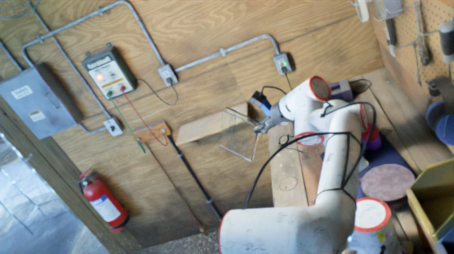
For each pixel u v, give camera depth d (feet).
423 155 4.494
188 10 6.306
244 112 6.905
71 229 11.882
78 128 7.705
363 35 6.422
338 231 2.060
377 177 4.138
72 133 7.780
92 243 10.824
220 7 6.258
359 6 5.391
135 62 6.857
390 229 3.135
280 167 5.421
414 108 5.276
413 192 3.122
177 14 6.349
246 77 6.935
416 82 4.517
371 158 4.788
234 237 2.231
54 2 6.321
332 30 6.396
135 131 7.636
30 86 6.832
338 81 6.300
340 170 2.433
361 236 3.153
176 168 8.179
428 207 3.116
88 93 7.247
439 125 3.195
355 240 3.210
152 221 9.111
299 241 2.038
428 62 3.625
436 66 3.596
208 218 8.979
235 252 2.218
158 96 7.078
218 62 6.793
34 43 6.733
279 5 6.202
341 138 2.729
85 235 11.303
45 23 6.525
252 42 6.565
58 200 12.928
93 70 6.676
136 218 9.076
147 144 7.858
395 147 4.796
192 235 9.326
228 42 6.582
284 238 2.078
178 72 6.932
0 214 14.976
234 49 6.647
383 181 4.055
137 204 8.819
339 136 2.758
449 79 3.086
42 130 7.355
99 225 9.255
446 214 2.997
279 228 2.117
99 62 6.588
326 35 6.448
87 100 7.333
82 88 7.193
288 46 6.581
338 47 6.555
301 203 4.668
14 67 7.007
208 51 6.687
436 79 3.125
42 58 6.886
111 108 7.411
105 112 7.399
